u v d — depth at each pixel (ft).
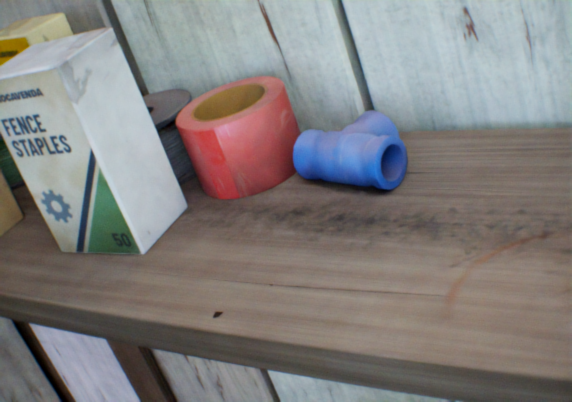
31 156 1.468
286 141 1.547
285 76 1.722
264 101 1.520
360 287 1.181
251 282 1.288
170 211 1.549
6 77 1.380
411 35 1.505
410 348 1.029
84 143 1.378
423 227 1.265
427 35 1.487
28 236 1.733
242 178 1.535
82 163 1.410
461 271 1.135
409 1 1.465
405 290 1.140
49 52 1.409
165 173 1.537
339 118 1.712
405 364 1.023
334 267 1.249
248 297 1.253
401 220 1.304
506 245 1.152
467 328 1.025
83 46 1.360
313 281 1.234
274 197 1.517
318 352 1.103
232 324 1.203
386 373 1.053
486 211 1.246
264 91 1.601
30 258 1.632
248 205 1.523
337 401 2.307
